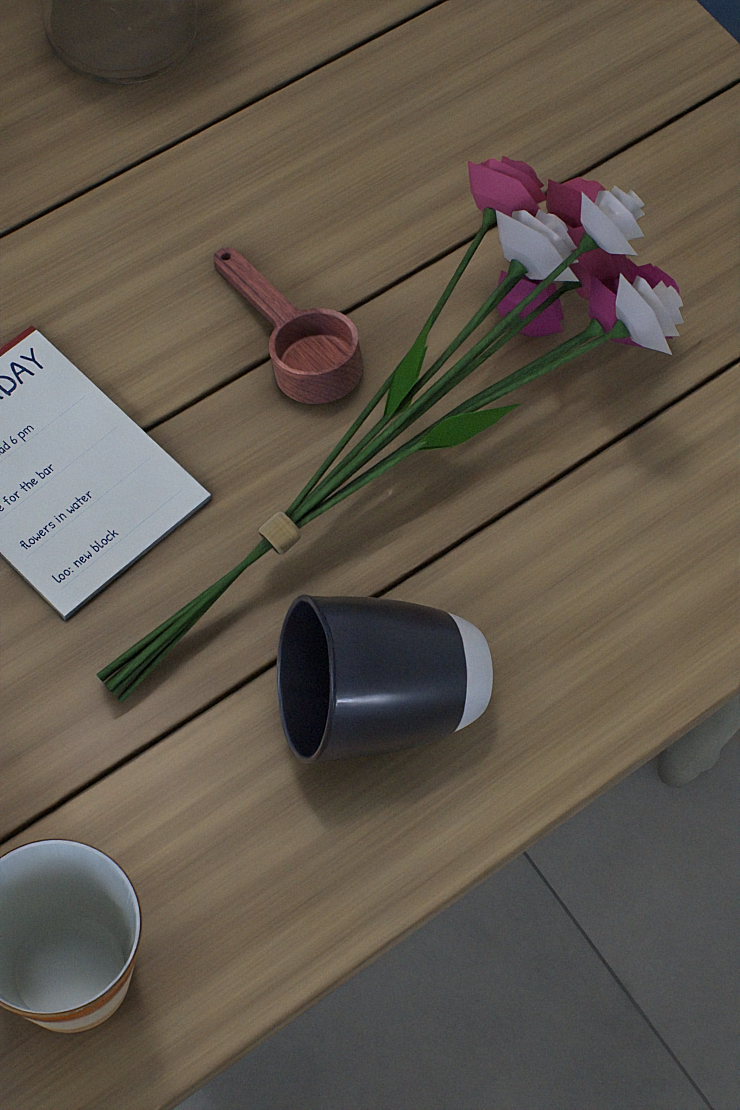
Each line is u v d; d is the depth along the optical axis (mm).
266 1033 863
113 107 1084
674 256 1070
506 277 944
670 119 1116
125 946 841
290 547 929
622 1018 1622
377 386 1016
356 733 860
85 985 857
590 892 1669
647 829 1699
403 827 909
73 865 805
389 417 937
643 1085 1598
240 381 1011
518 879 1669
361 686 852
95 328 1018
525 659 953
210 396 1006
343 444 938
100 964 861
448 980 1624
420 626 877
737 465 1013
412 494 989
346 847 902
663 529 992
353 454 935
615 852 1687
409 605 892
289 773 916
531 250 927
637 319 906
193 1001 864
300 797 911
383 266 1051
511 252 941
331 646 849
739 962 1652
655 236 1075
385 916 889
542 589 971
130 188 1060
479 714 902
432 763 924
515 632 959
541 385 1025
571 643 959
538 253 928
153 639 914
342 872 896
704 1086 1602
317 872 895
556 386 1025
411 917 890
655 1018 1624
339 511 981
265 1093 1570
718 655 962
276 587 959
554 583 973
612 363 1035
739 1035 1624
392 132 1092
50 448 977
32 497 963
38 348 1002
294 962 876
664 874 1682
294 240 1054
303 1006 870
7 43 1098
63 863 803
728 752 1738
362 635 859
